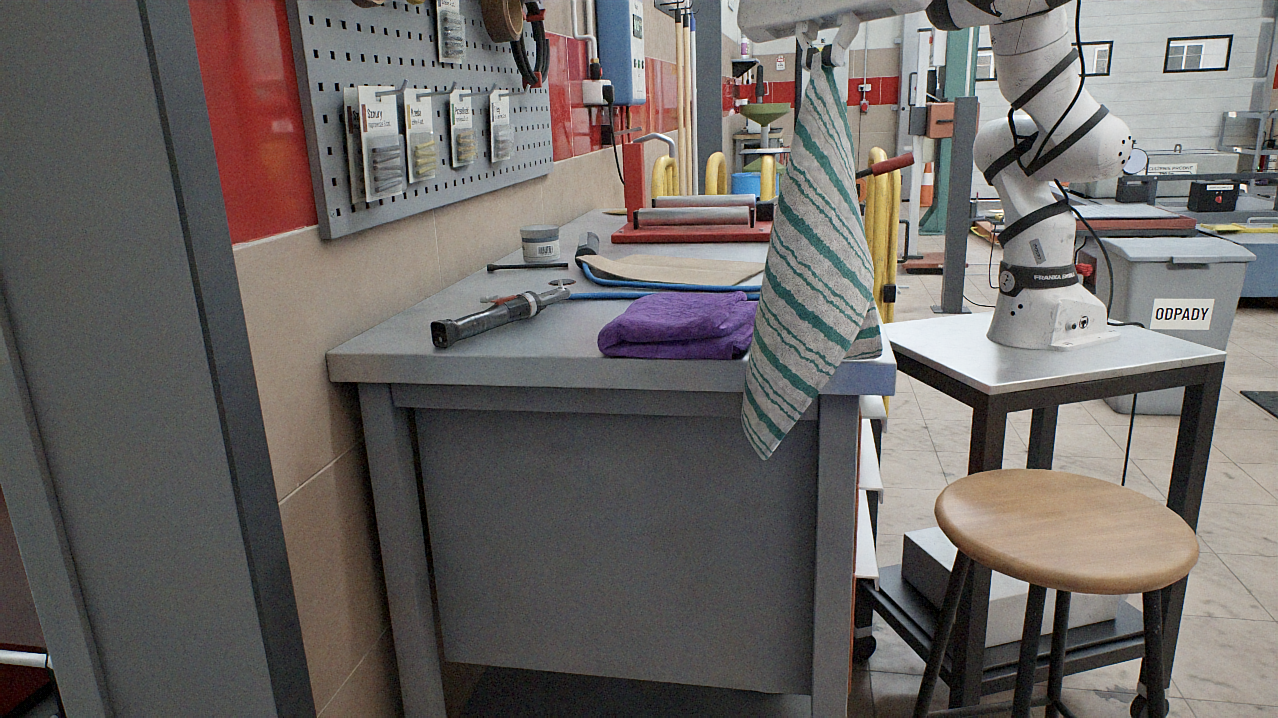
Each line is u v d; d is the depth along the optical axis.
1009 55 1.305
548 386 1.024
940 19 1.245
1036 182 1.435
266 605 0.949
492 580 1.200
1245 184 8.309
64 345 0.887
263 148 0.942
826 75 0.828
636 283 1.356
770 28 0.881
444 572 1.212
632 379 0.999
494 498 1.159
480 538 1.183
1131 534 1.102
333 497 1.097
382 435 1.110
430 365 1.046
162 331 0.858
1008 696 1.712
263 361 0.949
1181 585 1.516
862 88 9.353
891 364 0.934
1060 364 1.367
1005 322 1.481
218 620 0.958
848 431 0.984
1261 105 8.521
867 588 1.740
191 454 0.896
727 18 6.513
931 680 1.337
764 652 1.148
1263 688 1.704
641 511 1.121
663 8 3.539
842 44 0.821
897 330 1.602
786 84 9.569
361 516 1.168
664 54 3.609
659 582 1.147
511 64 1.688
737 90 7.557
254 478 0.924
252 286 0.927
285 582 0.984
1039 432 1.793
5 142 0.828
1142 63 8.653
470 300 1.327
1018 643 1.528
